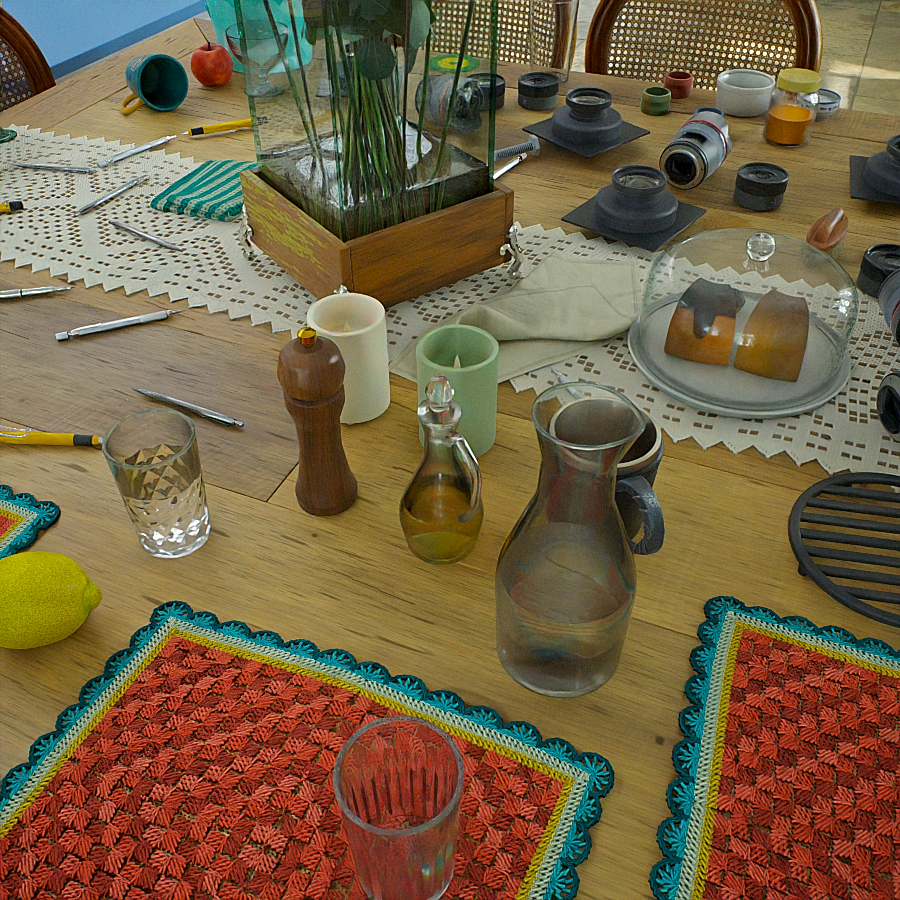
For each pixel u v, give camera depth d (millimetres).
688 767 655
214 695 708
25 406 973
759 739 673
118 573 800
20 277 1169
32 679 719
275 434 937
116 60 1761
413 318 1089
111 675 715
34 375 1014
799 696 703
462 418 861
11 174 1391
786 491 870
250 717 689
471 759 661
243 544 825
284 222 1071
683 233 1243
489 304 1096
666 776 655
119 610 770
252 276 1162
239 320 1093
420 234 1034
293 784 648
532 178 1371
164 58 1541
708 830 621
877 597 752
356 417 934
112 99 1615
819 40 1709
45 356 1041
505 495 869
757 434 928
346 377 901
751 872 600
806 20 1702
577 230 1252
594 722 688
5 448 924
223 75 1632
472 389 842
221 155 1438
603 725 686
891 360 1020
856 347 1039
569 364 1023
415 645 741
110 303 1123
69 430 944
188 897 591
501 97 1550
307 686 709
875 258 1110
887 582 767
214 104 1595
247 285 1146
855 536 802
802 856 608
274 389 993
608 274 1156
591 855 613
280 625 757
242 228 1170
